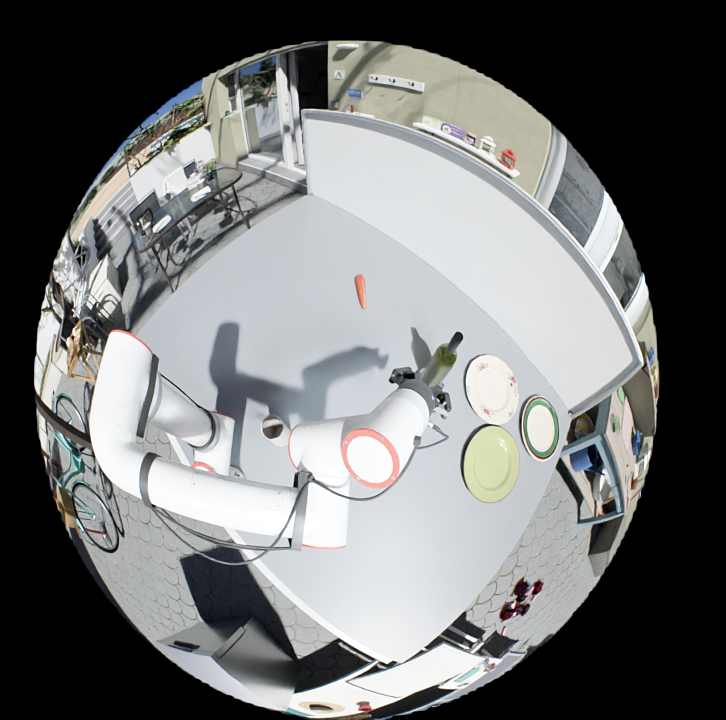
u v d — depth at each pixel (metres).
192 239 2.448
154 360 0.383
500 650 0.903
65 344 1.173
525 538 1.388
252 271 1.141
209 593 1.248
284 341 1.008
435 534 0.765
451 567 0.714
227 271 1.148
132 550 1.250
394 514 0.795
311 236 1.221
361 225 1.255
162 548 1.329
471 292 1.069
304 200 1.354
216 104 1.812
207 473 0.331
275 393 0.936
